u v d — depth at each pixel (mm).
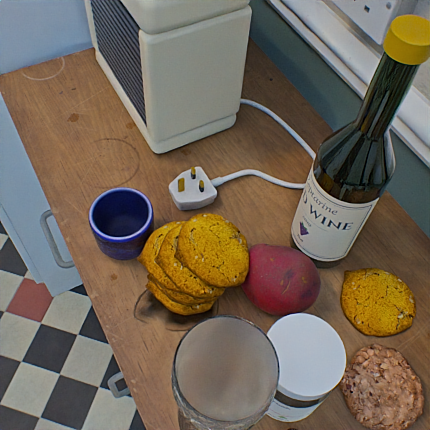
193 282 483
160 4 467
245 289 521
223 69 577
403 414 472
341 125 680
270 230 602
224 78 590
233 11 523
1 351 1299
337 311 547
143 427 1212
